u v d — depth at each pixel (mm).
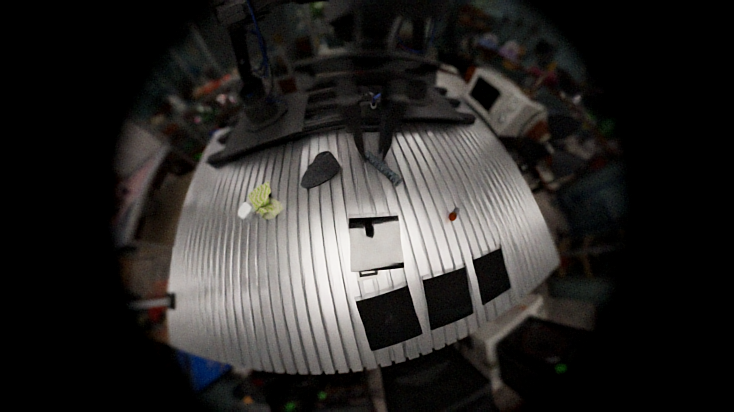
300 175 378
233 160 410
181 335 161
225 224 313
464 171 401
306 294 271
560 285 774
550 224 1242
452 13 1816
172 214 962
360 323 241
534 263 279
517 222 331
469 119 484
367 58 89
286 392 417
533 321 420
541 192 1457
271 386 407
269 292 260
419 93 444
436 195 361
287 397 377
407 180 376
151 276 773
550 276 963
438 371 429
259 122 404
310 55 2559
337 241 322
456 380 329
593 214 867
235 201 343
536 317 431
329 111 501
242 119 451
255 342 202
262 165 395
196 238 287
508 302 242
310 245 306
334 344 220
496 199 362
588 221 945
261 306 245
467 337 621
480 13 1197
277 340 215
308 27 1990
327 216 333
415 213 342
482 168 410
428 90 535
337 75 99
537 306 496
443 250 304
